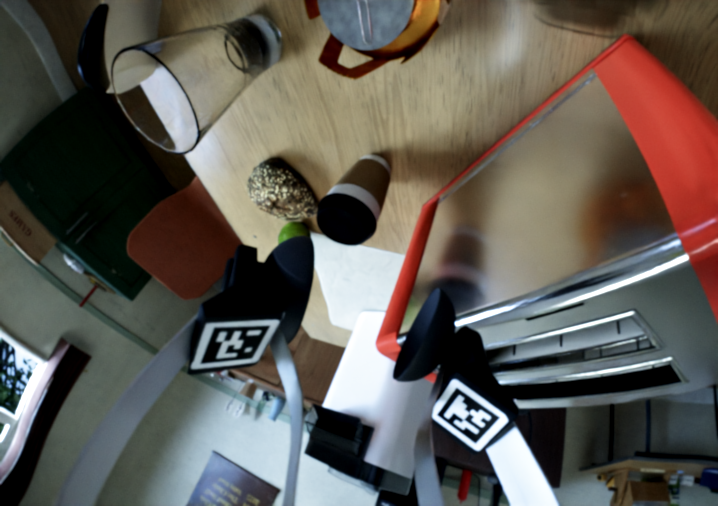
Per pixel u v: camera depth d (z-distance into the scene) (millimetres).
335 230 307
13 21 937
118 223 1612
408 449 499
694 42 132
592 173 137
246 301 68
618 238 106
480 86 240
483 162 272
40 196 1170
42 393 1410
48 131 1129
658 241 89
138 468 2002
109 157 1485
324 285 648
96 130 1378
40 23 1023
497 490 1422
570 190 147
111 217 1566
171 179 1873
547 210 156
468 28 208
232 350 70
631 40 147
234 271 79
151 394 51
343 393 546
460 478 1635
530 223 164
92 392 1881
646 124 114
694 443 1284
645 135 112
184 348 62
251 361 78
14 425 1251
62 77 1330
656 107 110
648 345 162
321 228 308
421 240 300
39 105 1255
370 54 246
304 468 1850
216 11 258
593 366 152
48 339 1565
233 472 1885
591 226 122
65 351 1585
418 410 537
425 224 316
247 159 423
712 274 78
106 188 1501
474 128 272
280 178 391
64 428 1643
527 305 137
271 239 579
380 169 320
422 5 205
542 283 132
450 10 202
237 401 2251
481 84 239
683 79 156
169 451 2068
